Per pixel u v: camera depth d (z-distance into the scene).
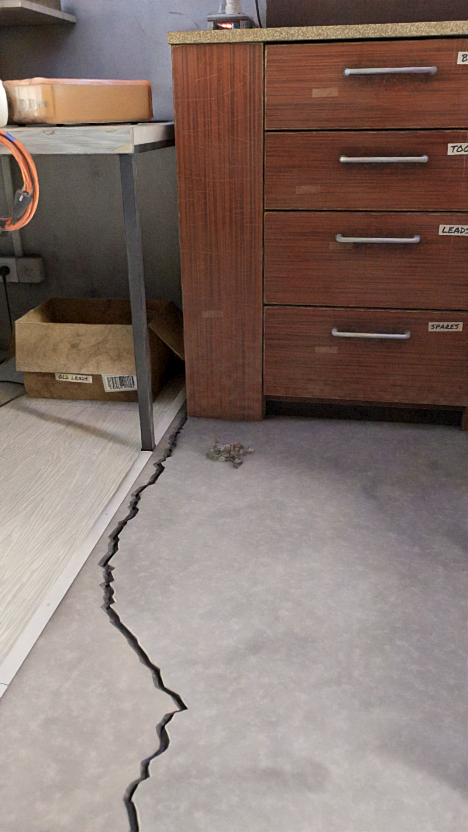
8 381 2.277
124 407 2.077
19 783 0.920
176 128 1.677
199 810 0.877
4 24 2.081
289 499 1.574
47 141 1.484
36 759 0.953
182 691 1.056
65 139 1.475
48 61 2.141
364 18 1.524
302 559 1.363
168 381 2.272
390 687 1.059
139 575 1.324
